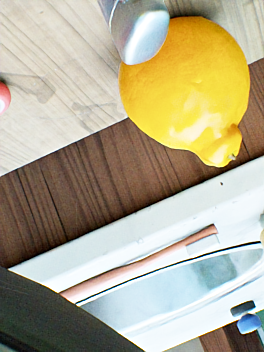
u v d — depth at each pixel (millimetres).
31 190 658
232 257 974
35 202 655
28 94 454
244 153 624
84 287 654
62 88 462
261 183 600
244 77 418
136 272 703
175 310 1033
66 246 624
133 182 639
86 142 656
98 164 650
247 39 495
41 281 622
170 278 1030
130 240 613
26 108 469
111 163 647
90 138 656
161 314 1035
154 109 413
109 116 525
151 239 613
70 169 654
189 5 428
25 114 476
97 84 475
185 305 1029
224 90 407
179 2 421
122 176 643
